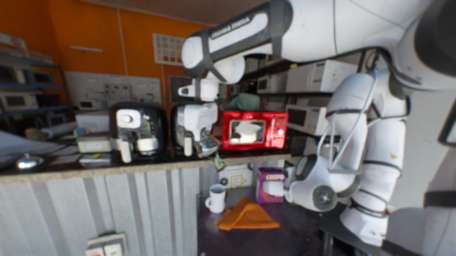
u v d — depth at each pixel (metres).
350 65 1.395
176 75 5.349
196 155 0.898
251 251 0.571
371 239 0.599
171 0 3.187
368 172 0.533
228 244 0.594
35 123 2.420
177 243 1.026
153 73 4.083
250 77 3.463
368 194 0.587
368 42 0.208
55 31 3.312
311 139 2.068
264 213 0.763
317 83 1.405
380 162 0.508
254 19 0.230
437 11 0.124
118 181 0.759
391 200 1.229
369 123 0.573
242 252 0.566
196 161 0.818
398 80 0.241
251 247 0.586
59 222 0.764
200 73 0.321
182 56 0.323
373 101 0.540
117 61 3.781
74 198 0.722
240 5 3.235
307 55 0.251
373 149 0.548
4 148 0.849
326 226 0.662
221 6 3.305
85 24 3.419
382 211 0.587
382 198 0.567
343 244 0.619
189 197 0.951
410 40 0.161
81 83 3.685
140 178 0.823
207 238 0.614
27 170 0.642
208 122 0.511
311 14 0.208
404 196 1.153
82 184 0.714
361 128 0.446
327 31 0.210
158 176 0.814
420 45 0.141
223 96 4.824
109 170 0.695
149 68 4.023
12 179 0.598
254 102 1.033
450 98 0.938
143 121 0.719
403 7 0.168
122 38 3.681
